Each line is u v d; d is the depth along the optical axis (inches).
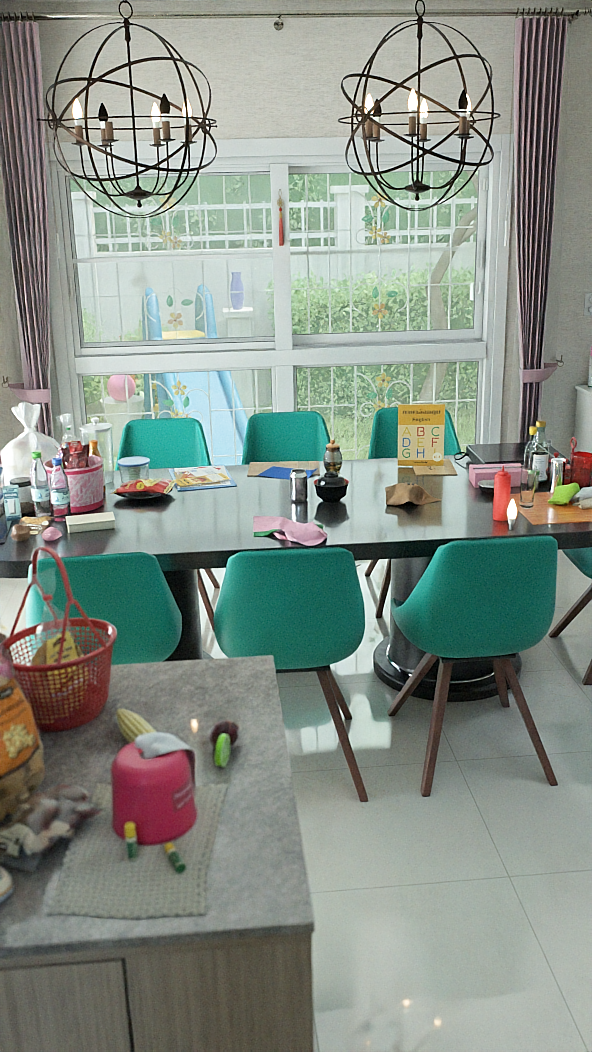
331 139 192.27
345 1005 91.16
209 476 155.00
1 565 122.22
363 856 111.70
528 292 197.71
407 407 156.51
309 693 148.64
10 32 176.03
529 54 183.17
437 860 110.73
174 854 58.63
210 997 55.12
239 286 200.86
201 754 70.48
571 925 100.43
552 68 183.25
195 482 151.91
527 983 93.19
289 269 199.74
